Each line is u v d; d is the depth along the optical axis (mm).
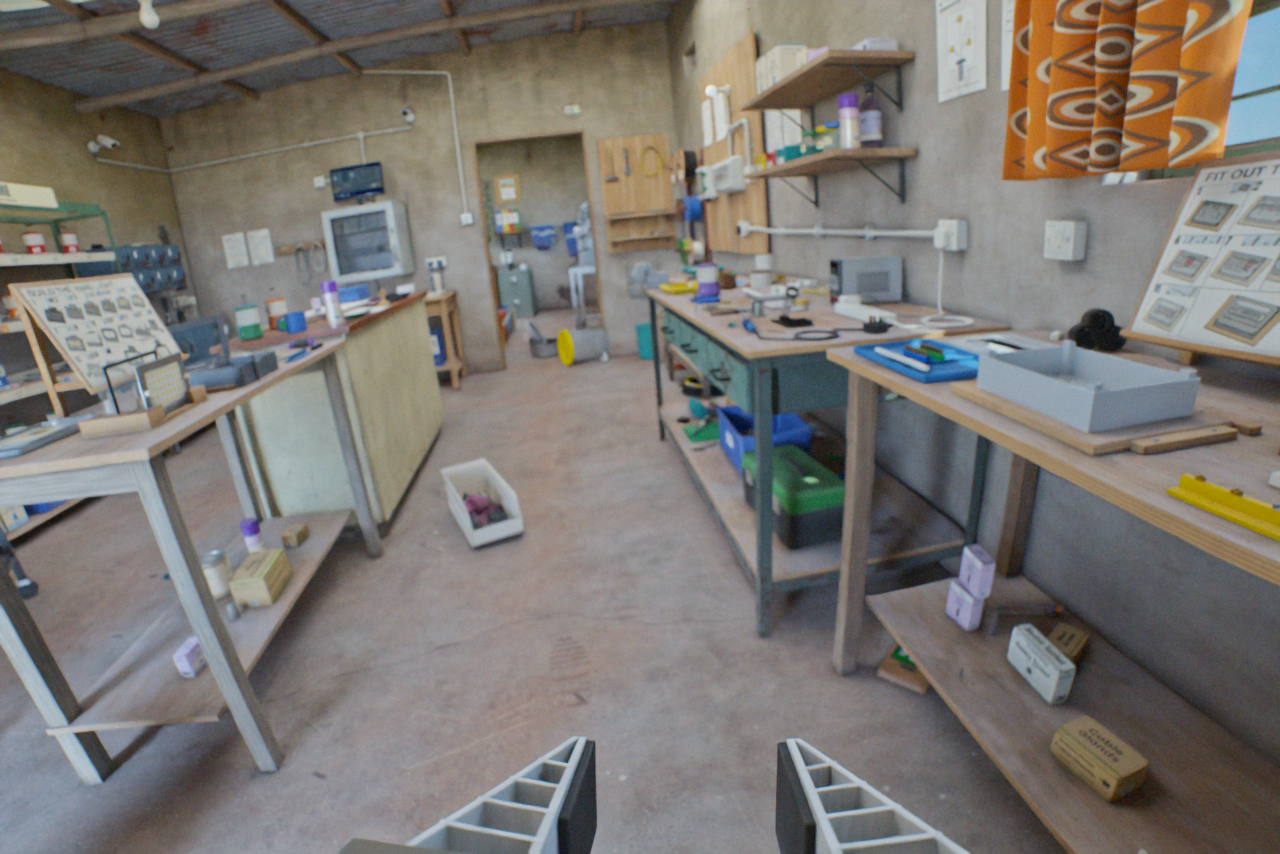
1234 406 724
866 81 1915
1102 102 924
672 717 1407
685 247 4712
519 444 3458
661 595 1917
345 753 1343
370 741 1381
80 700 1266
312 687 1580
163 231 4471
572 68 4712
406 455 2847
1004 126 1320
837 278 1865
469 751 1344
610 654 1660
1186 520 478
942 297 1717
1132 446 628
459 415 4162
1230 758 867
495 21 3768
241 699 1211
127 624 1908
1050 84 1005
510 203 8842
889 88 1786
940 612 1360
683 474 2830
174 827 1135
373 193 4550
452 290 5174
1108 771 822
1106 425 661
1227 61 751
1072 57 969
